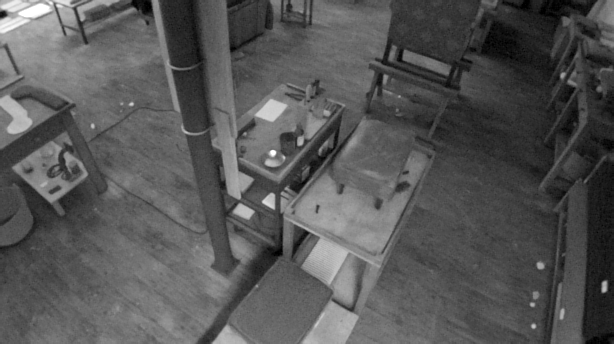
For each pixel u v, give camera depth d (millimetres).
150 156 3087
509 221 2805
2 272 2202
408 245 2604
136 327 2061
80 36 4639
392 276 2421
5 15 5196
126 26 4874
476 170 3203
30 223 2456
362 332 2139
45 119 2074
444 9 2847
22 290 2134
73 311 2084
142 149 3142
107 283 2243
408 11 3033
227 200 2802
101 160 3017
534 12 6490
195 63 1313
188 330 2080
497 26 5710
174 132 3324
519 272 2473
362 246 1665
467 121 3722
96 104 3570
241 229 2610
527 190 3061
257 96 3796
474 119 3757
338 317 1783
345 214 1791
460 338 2125
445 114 3781
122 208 2680
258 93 3835
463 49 3231
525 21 6053
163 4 1125
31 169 2616
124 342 1990
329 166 2020
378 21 5387
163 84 3872
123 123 3378
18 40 4557
